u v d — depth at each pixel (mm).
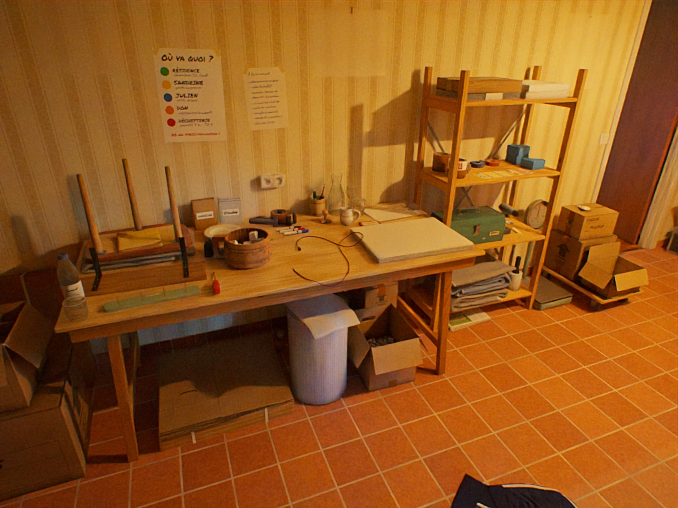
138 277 1798
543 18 2618
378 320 2582
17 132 1908
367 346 2207
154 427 2092
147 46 1951
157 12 1914
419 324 2556
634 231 4020
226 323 2686
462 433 2082
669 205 3826
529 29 2614
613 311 3048
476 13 2451
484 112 2739
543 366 2520
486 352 2628
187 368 2301
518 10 2537
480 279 2710
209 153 2237
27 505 1737
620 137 4040
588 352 2640
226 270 1899
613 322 2928
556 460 1953
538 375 2452
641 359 2587
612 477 1879
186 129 2150
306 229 2273
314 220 2440
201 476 1861
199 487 1815
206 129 2183
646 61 3722
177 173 2220
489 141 2844
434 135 2638
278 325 2823
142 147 2112
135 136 2082
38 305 2149
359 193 2651
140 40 1933
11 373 1594
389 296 2655
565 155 2578
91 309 1614
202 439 2028
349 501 1767
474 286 2776
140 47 1944
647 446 2027
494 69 2639
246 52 2107
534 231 2878
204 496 1779
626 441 2051
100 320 1552
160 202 2248
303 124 2352
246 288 1764
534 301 3053
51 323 1849
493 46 2573
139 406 2211
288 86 2243
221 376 2244
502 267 2806
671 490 1828
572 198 3346
